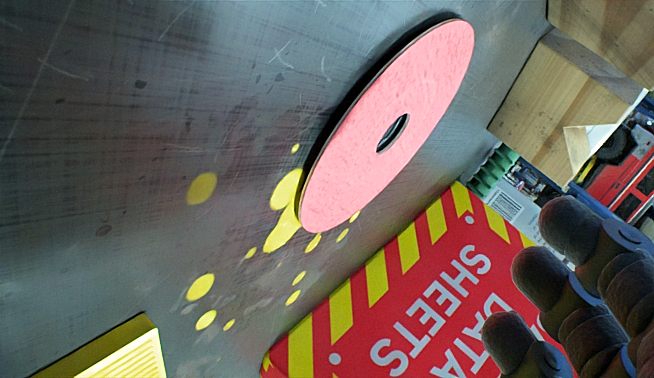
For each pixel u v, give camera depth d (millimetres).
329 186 207
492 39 271
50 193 95
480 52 269
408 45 176
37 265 106
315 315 377
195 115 117
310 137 175
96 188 106
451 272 429
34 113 80
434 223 459
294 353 354
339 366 355
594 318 126
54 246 106
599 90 357
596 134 3585
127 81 93
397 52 184
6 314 107
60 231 105
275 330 330
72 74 82
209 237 165
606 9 255
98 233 116
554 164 414
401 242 438
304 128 166
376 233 372
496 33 269
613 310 112
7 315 108
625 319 107
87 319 137
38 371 133
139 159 111
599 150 10612
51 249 106
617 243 114
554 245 130
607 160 11179
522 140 425
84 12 76
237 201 164
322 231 242
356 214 288
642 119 10411
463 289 421
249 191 166
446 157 389
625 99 349
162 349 197
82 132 92
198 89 112
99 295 134
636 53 278
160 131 111
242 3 104
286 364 348
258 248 206
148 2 85
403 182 330
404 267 422
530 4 286
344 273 380
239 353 297
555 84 379
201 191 142
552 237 129
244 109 131
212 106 120
